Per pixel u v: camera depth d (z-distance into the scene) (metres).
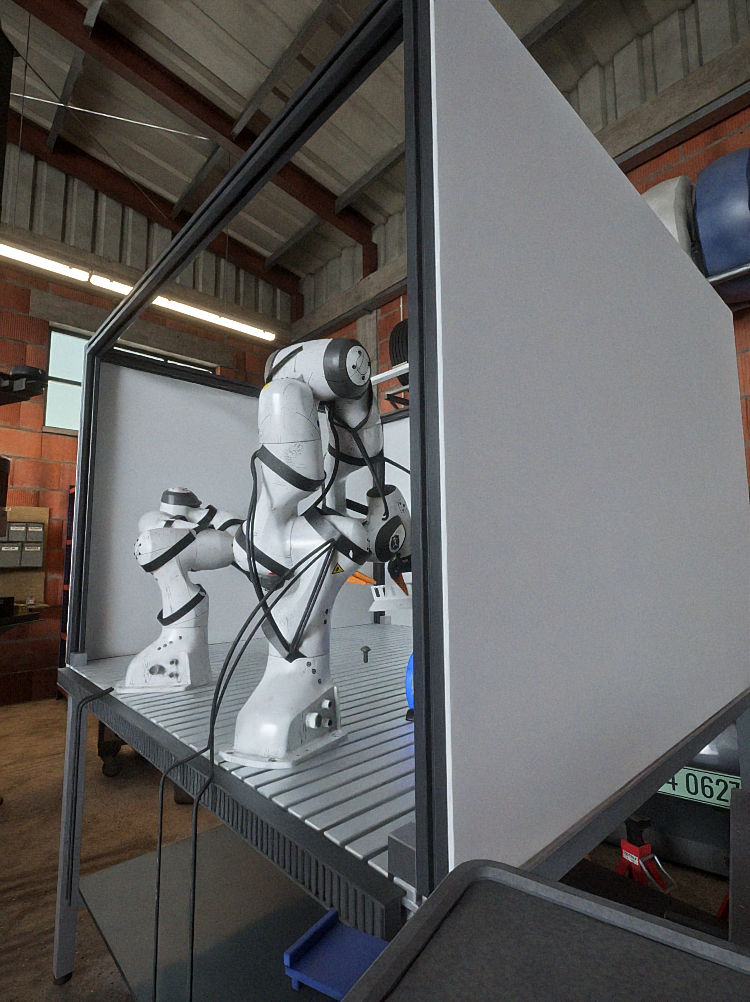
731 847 0.322
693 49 3.110
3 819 2.266
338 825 0.587
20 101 4.235
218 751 0.813
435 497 0.486
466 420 0.511
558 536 0.621
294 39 3.533
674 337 1.022
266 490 0.877
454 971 0.182
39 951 1.504
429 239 0.516
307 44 3.573
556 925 0.205
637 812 1.977
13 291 4.269
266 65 3.732
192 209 5.252
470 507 0.503
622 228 0.870
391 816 0.608
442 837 0.452
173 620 1.229
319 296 5.944
